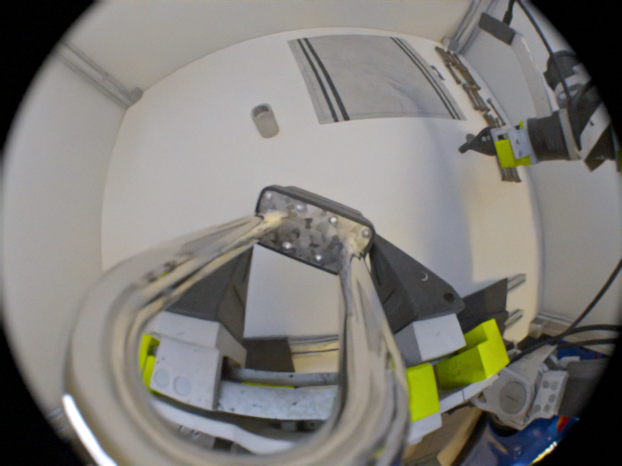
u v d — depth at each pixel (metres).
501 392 0.072
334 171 0.235
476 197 0.222
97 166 0.233
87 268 0.207
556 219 0.156
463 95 0.233
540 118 0.058
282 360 0.198
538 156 0.082
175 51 0.218
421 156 0.231
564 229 0.134
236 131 0.248
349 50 0.250
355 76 0.244
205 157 0.248
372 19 0.226
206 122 0.254
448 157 0.228
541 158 0.080
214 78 0.263
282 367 0.197
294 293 0.229
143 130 0.268
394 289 0.067
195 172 0.247
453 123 0.231
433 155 0.230
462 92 0.234
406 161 0.231
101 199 0.261
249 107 0.250
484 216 0.219
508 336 0.198
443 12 0.133
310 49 0.255
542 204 0.195
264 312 0.229
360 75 0.244
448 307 0.052
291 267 0.231
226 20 0.190
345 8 0.199
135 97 0.266
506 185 0.218
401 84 0.239
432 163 0.229
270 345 0.200
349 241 0.071
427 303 0.053
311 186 0.236
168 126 0.261
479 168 0.224
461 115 0.230
